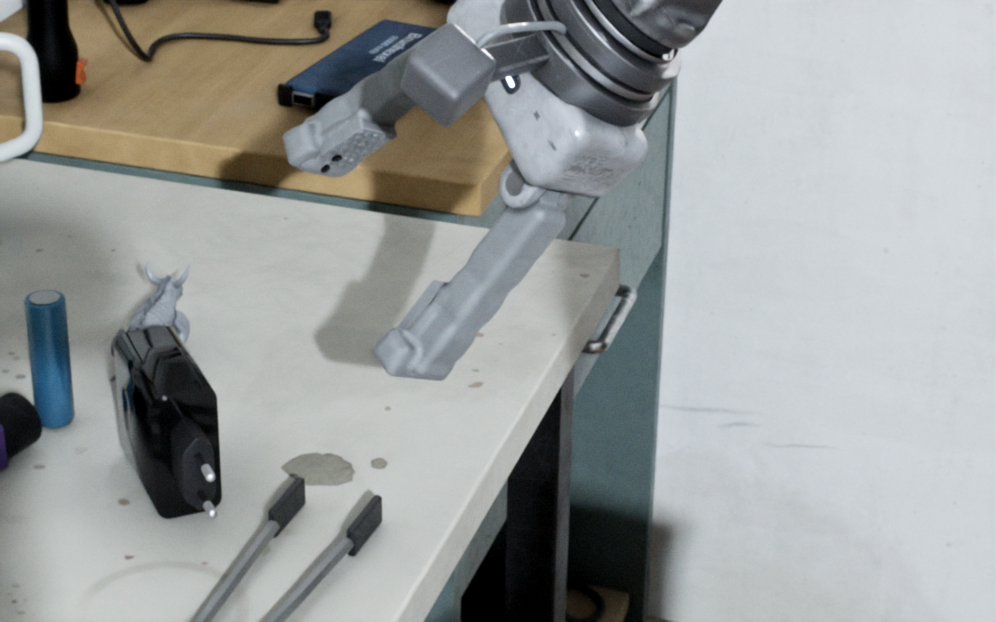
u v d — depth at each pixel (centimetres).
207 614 87.1
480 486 98.1
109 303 112.7
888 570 203.5
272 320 111.4
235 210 123.1
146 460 94.5
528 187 82.8
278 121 134.9
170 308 106.0
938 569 201.8
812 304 193.9
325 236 120.3
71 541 93.0
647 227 184.6
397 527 94.4
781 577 207.3
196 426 92.7
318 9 153.1
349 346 109.0
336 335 110.0
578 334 112.6
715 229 193.5
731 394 200.3
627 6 79.2
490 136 133.3
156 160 132.9
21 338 109.2
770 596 208.6
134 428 95.7
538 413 106.7
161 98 137.9
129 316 111.5
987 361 191.2
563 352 110.0
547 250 119.2
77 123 134.0
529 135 81.4
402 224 121.9
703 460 204.3
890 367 194.3
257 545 91.4
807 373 197.0
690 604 211.8
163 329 97.2
